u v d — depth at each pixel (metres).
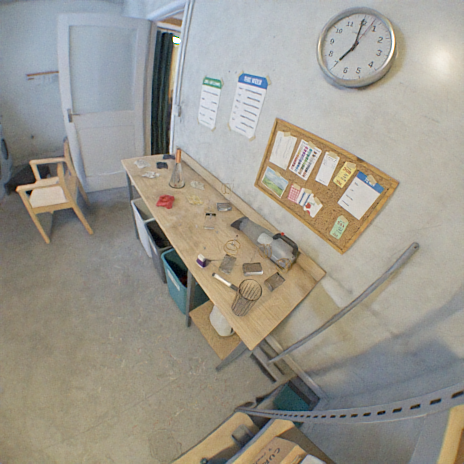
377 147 0.520
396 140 0.469
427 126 0.387
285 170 0.814
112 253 1.606
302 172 0.753
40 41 1.377
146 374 0.995
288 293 0.759
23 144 2.055
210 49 0.904
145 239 1.524
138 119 1.958
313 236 0.816
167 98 2.355
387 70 0.403
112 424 0.704
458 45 0.223
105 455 0.550
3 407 0.444
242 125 0.925
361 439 0.480
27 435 0.414
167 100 2.371
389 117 0.461
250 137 0.912
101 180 2.144
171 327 1.280
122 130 1.940
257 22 0.644
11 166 1.977
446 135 0.353
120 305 1.287
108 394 0.827
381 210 0.570
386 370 0.661
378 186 0.547
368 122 0.515
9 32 0.967
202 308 1.151
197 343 1.241
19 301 0.984
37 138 2.183
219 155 1.143
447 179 0.386
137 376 0.968
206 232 0.919
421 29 0.277
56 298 1.137
